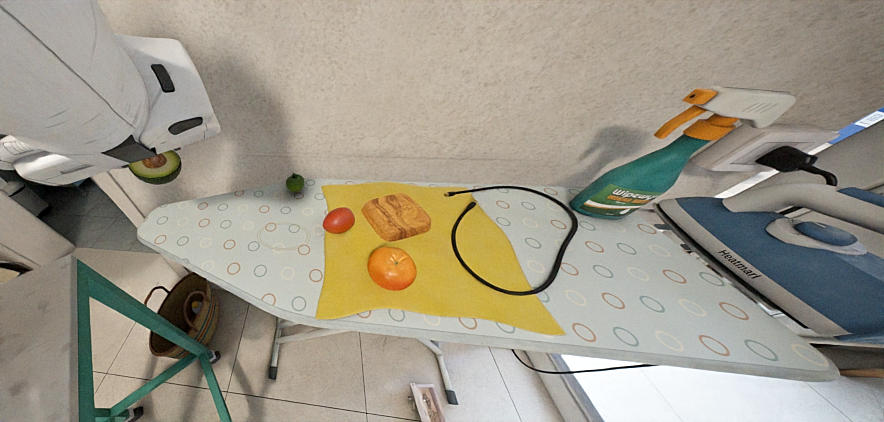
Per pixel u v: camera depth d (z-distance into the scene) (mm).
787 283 308
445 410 882
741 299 319
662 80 376
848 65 338
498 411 873
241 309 1197
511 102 426
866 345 290
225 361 1033
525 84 402
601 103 410
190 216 489
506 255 385
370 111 468
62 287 347
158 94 168
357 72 419
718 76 364
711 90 294
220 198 527
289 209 490
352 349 1043
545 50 365
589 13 329
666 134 332
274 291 360
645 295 329
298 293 356
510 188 505
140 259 1455
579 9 328
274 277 377
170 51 175
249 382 974
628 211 408
